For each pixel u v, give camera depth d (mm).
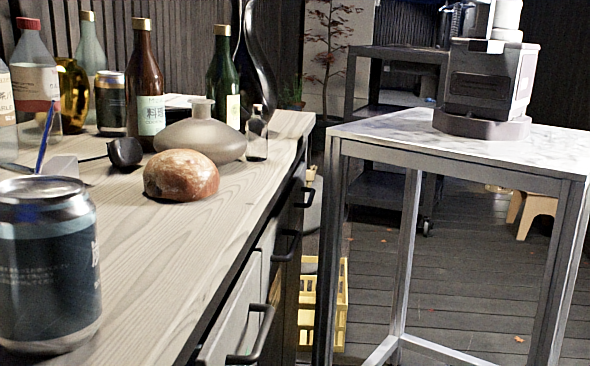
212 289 541
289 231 1160
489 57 1141
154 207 687
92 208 378
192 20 2200
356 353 1934
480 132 1172
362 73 5726
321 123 4887
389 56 2846
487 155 1024
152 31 1806
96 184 754
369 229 3148
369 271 2597
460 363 1725
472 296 2442
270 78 1136
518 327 2215
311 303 1861
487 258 2885
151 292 480
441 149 1049
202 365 615
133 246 569
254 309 843
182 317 451
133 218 645
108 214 650
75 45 1341
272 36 4037
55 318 367
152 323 432
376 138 1108
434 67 2858
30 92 898
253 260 879
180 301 469
